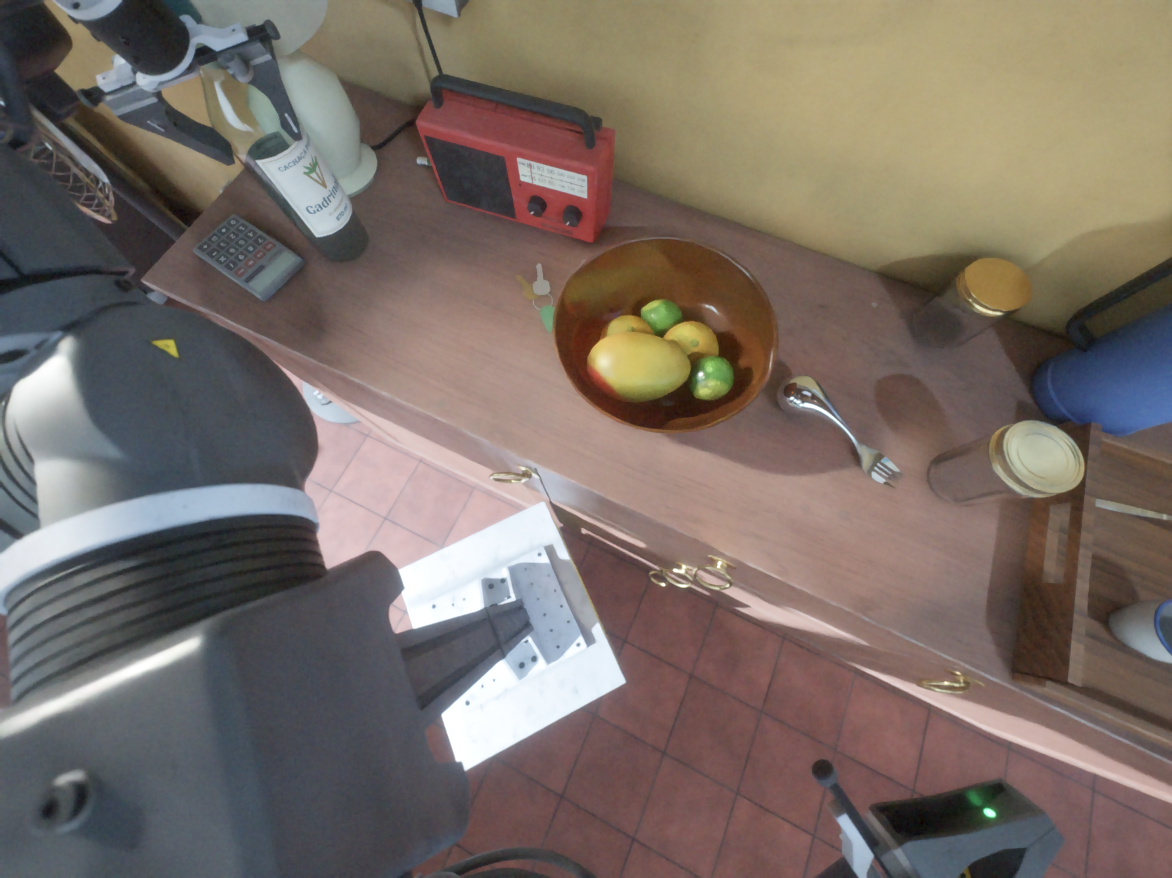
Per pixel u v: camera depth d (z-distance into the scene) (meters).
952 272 0.584
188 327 0.209
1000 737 1.185
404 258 0.640
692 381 0.494
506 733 0.784
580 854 1.113
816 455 0.546
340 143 0.604
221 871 0.113
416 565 0.872
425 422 0.722
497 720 0.790
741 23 0.452
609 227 0.655
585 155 0.529
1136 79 0.374
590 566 1.323
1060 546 0.506
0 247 0.172
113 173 0.741
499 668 0.807
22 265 0.175
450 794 0.218
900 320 0.603
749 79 0.492
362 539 1.351
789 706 1.208
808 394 0.518
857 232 0.592
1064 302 0.557
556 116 0.507
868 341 0.594
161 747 0.121
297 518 0.207
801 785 1.154
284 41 0.472
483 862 0.346
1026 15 0.368
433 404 0.570
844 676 1.230
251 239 0.636
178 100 1.040
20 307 0.171
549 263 0.636
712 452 0.548
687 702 1.212
